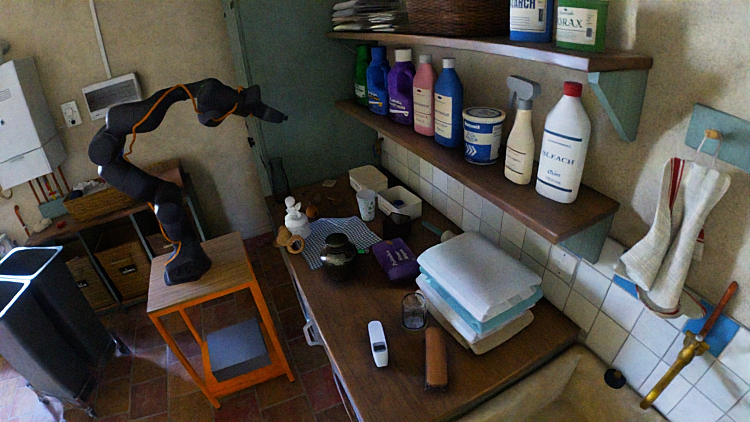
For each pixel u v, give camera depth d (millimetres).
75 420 1436
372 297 1056
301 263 1220
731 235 455
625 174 649
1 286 1241
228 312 2219
